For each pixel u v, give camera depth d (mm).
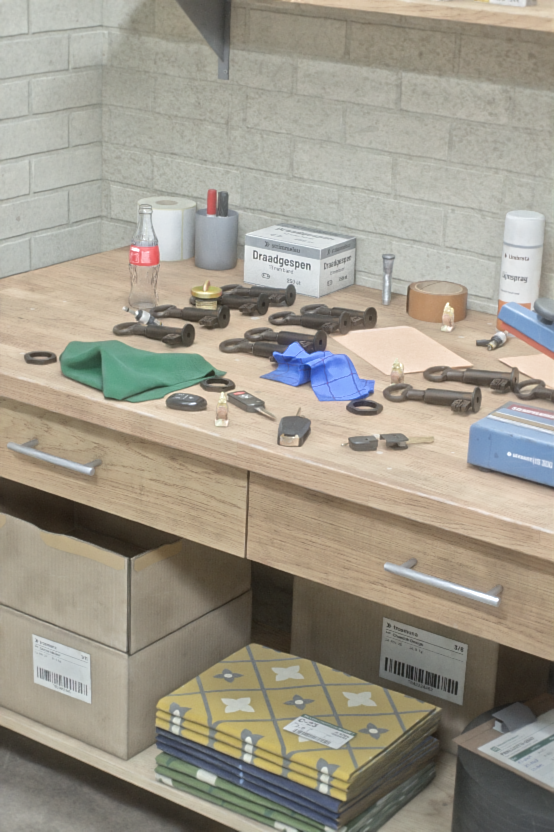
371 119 3026
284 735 2650
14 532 2855
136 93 3324
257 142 3184
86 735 2877
